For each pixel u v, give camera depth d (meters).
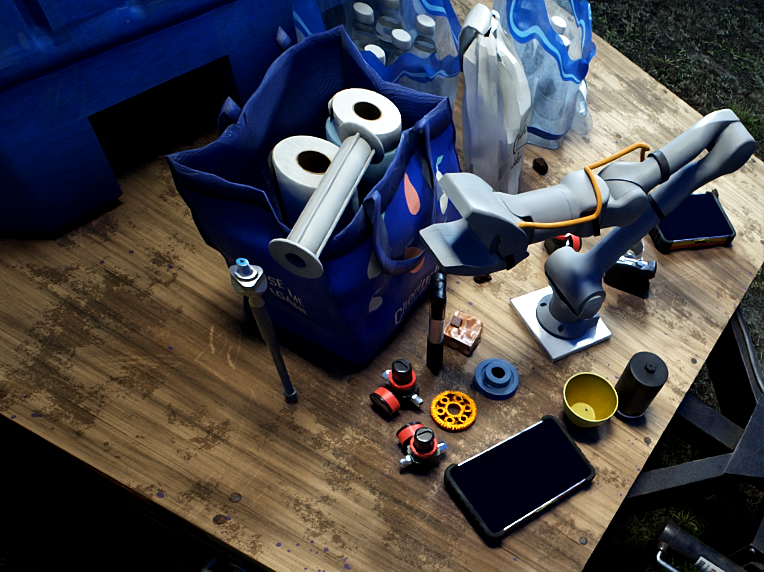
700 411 1.370
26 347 0.772
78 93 0.746
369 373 0.941
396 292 0.880
